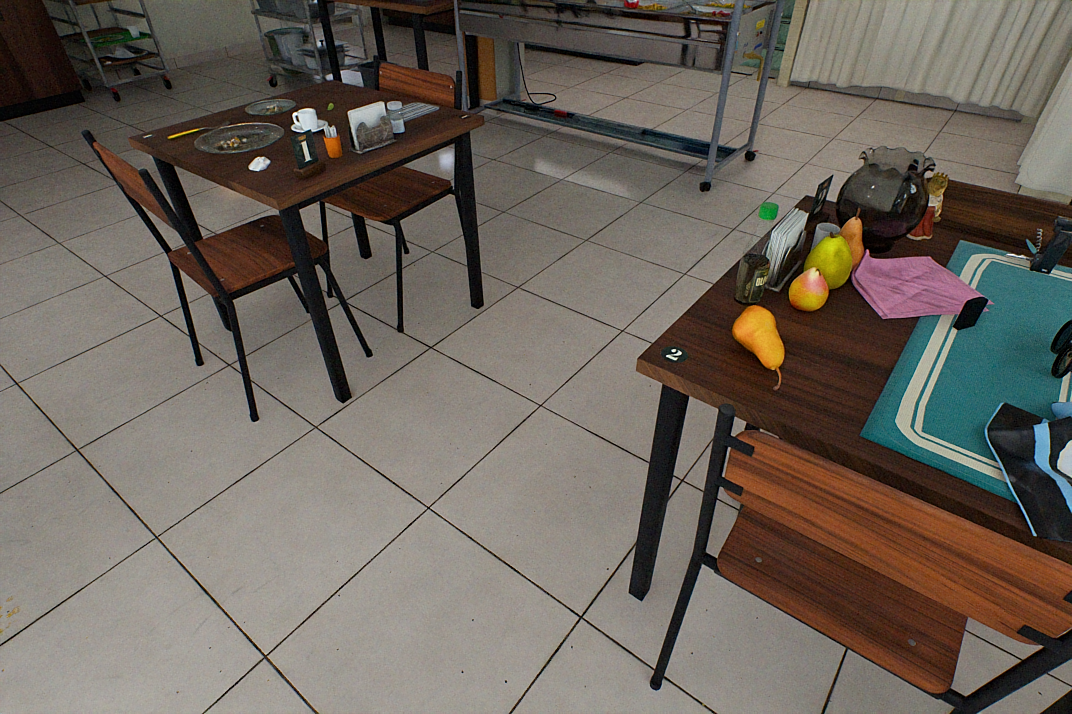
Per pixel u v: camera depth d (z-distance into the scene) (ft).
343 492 5.662
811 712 4.121
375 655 4.477
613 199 10.538
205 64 18.685
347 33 21.899
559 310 7.925
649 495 3.988
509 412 6.454
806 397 2.983
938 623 3.073
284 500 5.603
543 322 7.722
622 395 6.628
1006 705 4.132
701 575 4.931
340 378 6.422
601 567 5.005
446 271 8.751
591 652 4.464
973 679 4.267
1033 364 3.133
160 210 5.075
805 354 3.243
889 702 4.161
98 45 14.951
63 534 5.358
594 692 4.247
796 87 15.574
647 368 3.239
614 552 5.112
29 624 4.715
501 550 5.147
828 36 14.596
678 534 5.237
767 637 4.526
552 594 4.827
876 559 2.528
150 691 4.309
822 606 3.155
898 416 2.859
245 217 10.261
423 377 6.927
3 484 5.815
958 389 2.996
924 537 2.270
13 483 5.823
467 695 4.248
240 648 4.537
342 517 5.442
